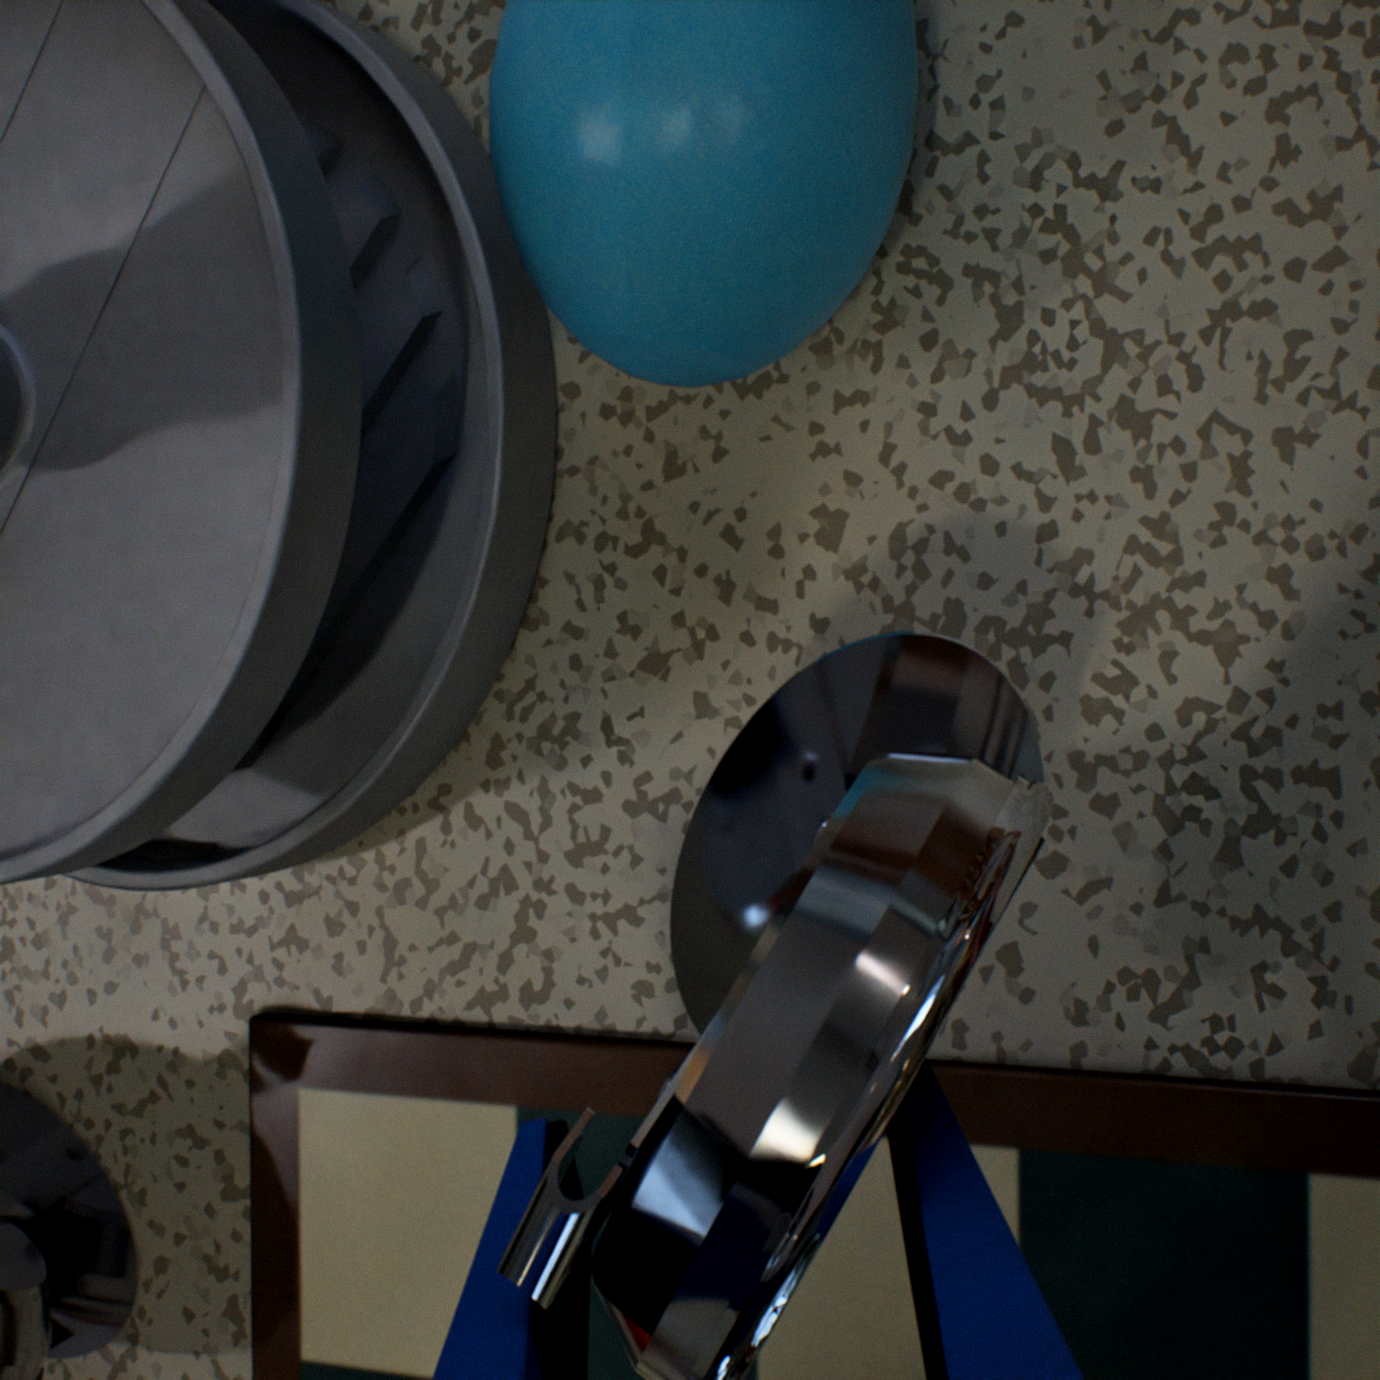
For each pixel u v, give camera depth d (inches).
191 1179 15.13
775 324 11.79
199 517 12.25
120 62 12.41
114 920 15.35
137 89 12.37
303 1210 14.53
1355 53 12.04
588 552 13.89
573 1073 13.74
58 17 12.57
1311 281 12.15
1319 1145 11.99
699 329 11.69
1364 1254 11.90
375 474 14.29
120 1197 15.34
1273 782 12.27
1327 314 12.11
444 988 14.34
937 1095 8.77
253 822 14.70
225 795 14.78
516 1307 8.17
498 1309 8.18
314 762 14.51
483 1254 8.50
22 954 15.67
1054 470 12.72
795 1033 8.04
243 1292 14.98
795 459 13.34
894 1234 12.94
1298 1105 12.03
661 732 13.71
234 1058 14.98
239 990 14.96
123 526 12.45
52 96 12.59
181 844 14.93
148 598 12.39
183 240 12.26
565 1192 8.91
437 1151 14.13
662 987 13.73
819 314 12.00
